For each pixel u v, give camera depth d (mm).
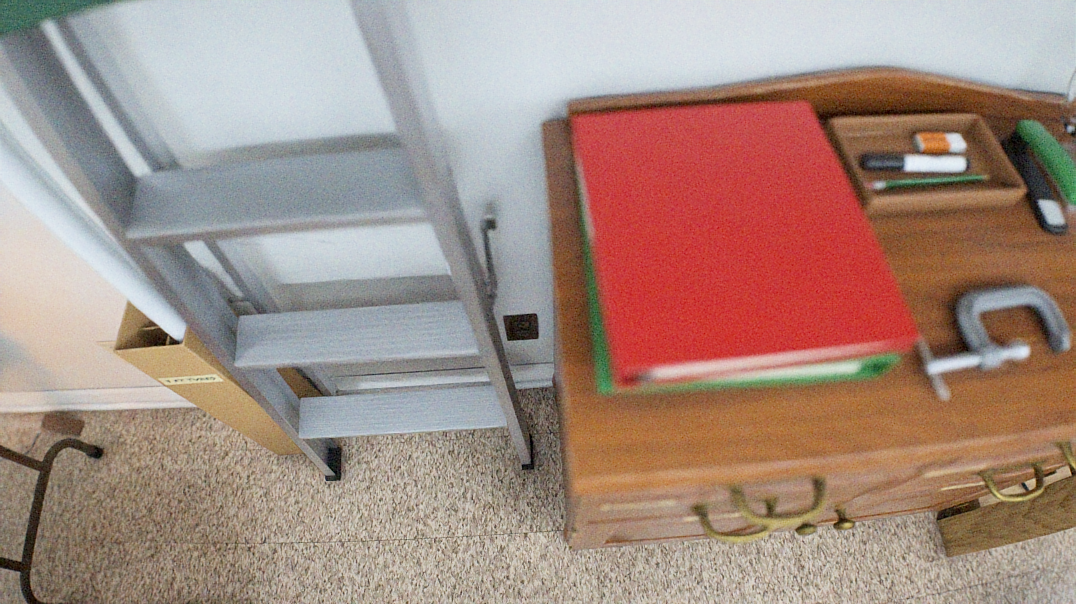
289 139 680
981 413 471
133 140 565
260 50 566
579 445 471
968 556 1175
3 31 366
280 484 1313
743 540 643
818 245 489
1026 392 478
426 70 607
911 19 568
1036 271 543
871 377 492
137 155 676
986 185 595
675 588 1181
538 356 1309
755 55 611
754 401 486
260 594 1190
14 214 744
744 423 476
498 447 1346
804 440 467
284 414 1054
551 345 1259
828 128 619
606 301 467
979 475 669
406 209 577
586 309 536
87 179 511
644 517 719
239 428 1151
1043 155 562
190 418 1400
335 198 582
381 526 1262
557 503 1278
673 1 550
